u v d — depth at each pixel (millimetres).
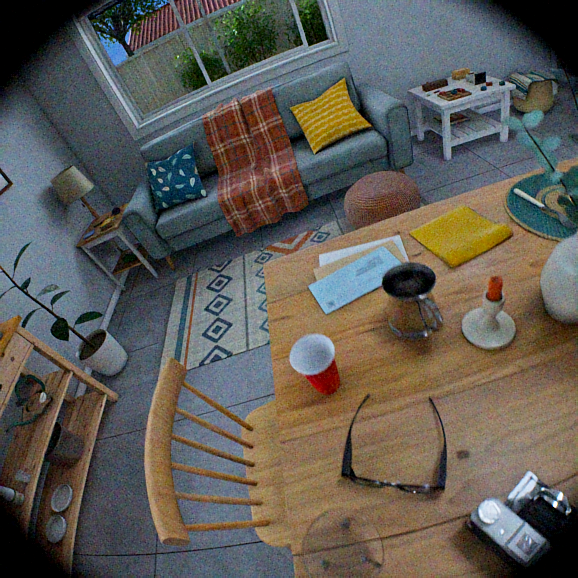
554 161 332
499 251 679
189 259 2624
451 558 364
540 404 451
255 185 2152
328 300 745
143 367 1918
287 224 2484
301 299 785
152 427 608
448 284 668
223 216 2281
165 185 2297
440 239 758
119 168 2717
